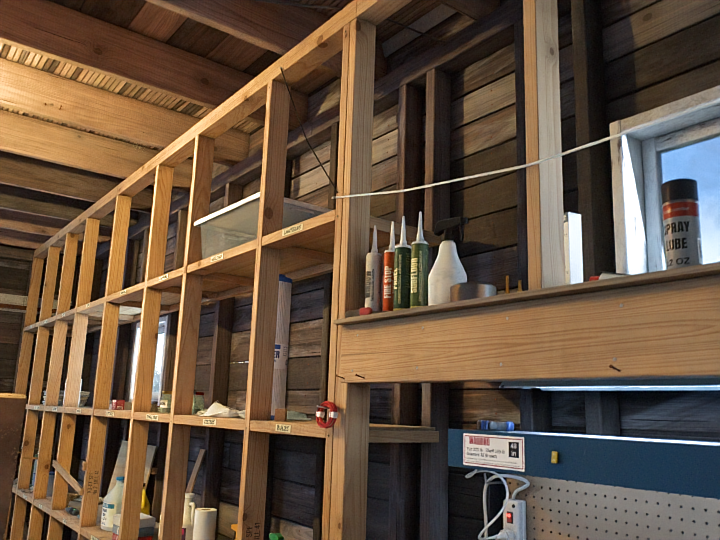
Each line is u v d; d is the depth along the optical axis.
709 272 1.151
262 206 2.608
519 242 2.120
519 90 2.220
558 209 1.541
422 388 2.383
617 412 1.851
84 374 6.123
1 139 3.873
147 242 5.143
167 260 4.961
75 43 2.857
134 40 3.022
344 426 1.964
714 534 1.313
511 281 2.248
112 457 5.173
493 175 2.393
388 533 2.410
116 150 4.280
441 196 2.523
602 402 1.815
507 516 1.673
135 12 2.885
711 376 1.169
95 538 3.624
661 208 1.867
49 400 5.055
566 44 2.215
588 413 1.832
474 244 2.417
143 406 3.479
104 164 4.220
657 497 1.415
